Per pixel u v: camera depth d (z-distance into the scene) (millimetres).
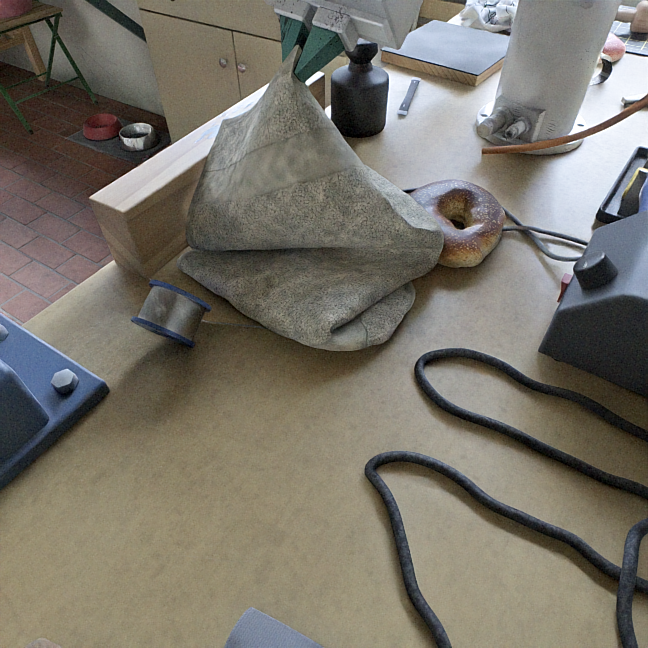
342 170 361
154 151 2268
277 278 394
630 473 308
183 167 421
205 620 258
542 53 502
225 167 412
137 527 290
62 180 2121
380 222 375
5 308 1618
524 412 338
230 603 263
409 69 724
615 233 363
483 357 363
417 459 310
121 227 394
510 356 370
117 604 263
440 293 416
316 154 354
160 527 290
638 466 311
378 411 340
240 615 259
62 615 260
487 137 581
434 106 644
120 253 425
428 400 346
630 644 243
